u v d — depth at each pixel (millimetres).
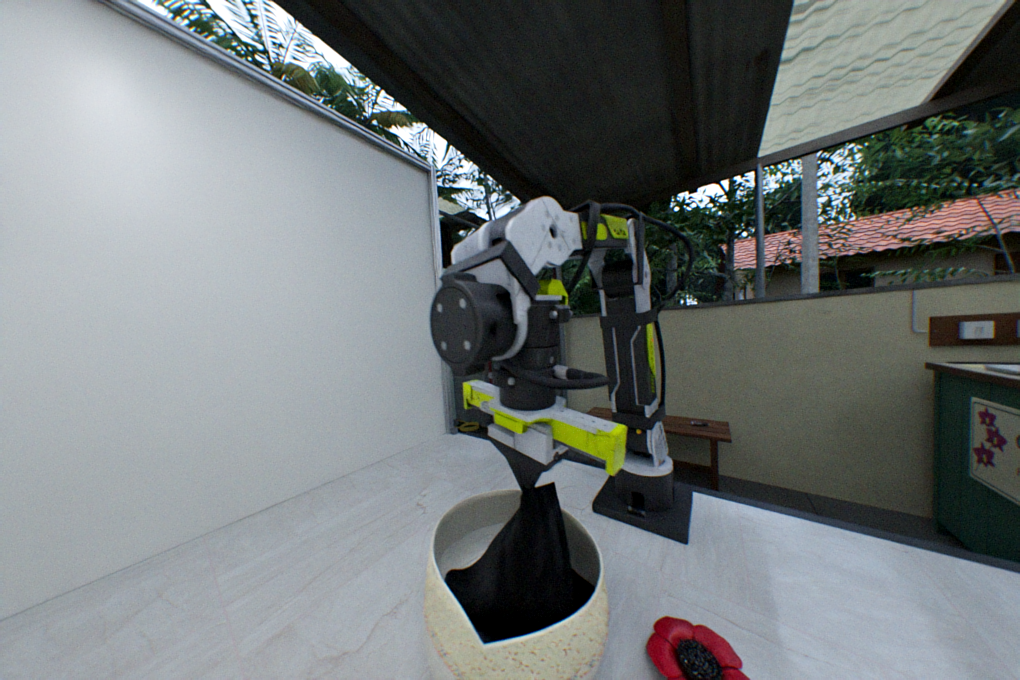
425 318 856
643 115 1644
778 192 19766
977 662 244
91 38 399
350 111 13774
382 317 744
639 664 257
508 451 272
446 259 1271
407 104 1565
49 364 369
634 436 445
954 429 1320
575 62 1341
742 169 1934
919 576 325
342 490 595
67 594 373
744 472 2022
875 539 382
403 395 790
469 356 184
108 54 410
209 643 299
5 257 347
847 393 1694
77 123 389
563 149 1900
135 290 425
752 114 1638
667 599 316
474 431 3394
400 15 1151
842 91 1497
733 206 6085
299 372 592
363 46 1209
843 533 396
